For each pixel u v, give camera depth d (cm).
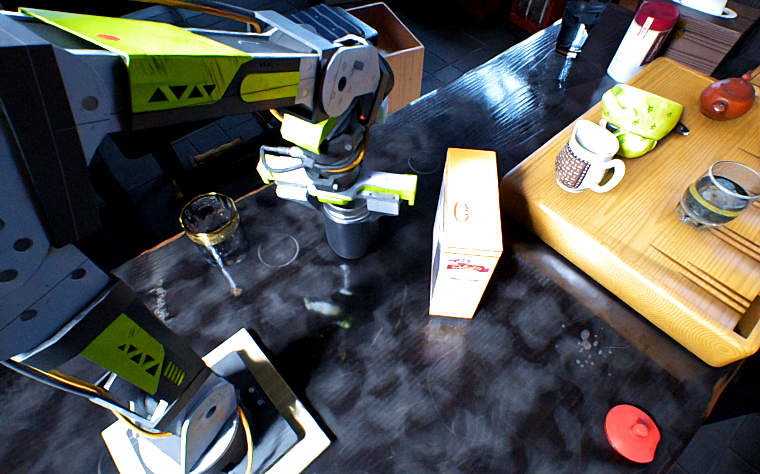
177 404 32.2
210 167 152.6
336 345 55.7
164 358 28.0
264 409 48.3
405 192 46.3
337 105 33.5
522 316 58.4
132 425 35.2
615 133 64.3
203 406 35.3
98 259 149.0
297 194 49.9
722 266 56.4
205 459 39.3
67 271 19.4
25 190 16.0
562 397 52.1
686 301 52.6
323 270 62.4
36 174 15.8
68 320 20.6
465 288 51.0
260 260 63.3
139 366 25.9
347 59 31.9
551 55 96.3
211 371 34.6
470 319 58.1
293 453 47.0
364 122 39.8
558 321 58.0
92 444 48.6
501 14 238.4
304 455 46.9
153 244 149.5
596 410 51.3
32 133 15.2
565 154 59.6
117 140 120.0
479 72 92.0
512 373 53.8
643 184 64.6
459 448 48.7
